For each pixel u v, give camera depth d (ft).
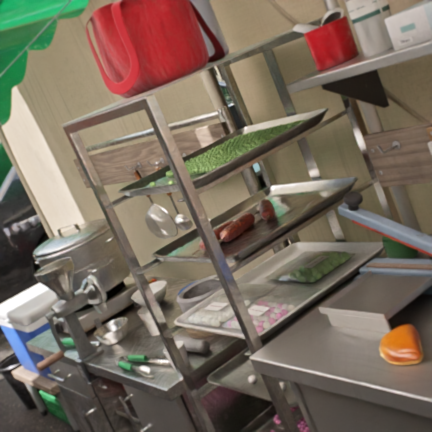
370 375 4.367
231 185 8.788
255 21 7.110
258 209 6.944
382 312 4.803
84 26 9.761
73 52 10.404
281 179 7.797
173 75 5.543
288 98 6.611
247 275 7.128
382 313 4.788
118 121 10.203
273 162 7.778
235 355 7.421
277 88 6.665
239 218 6.377
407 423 4.477
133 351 8.174
